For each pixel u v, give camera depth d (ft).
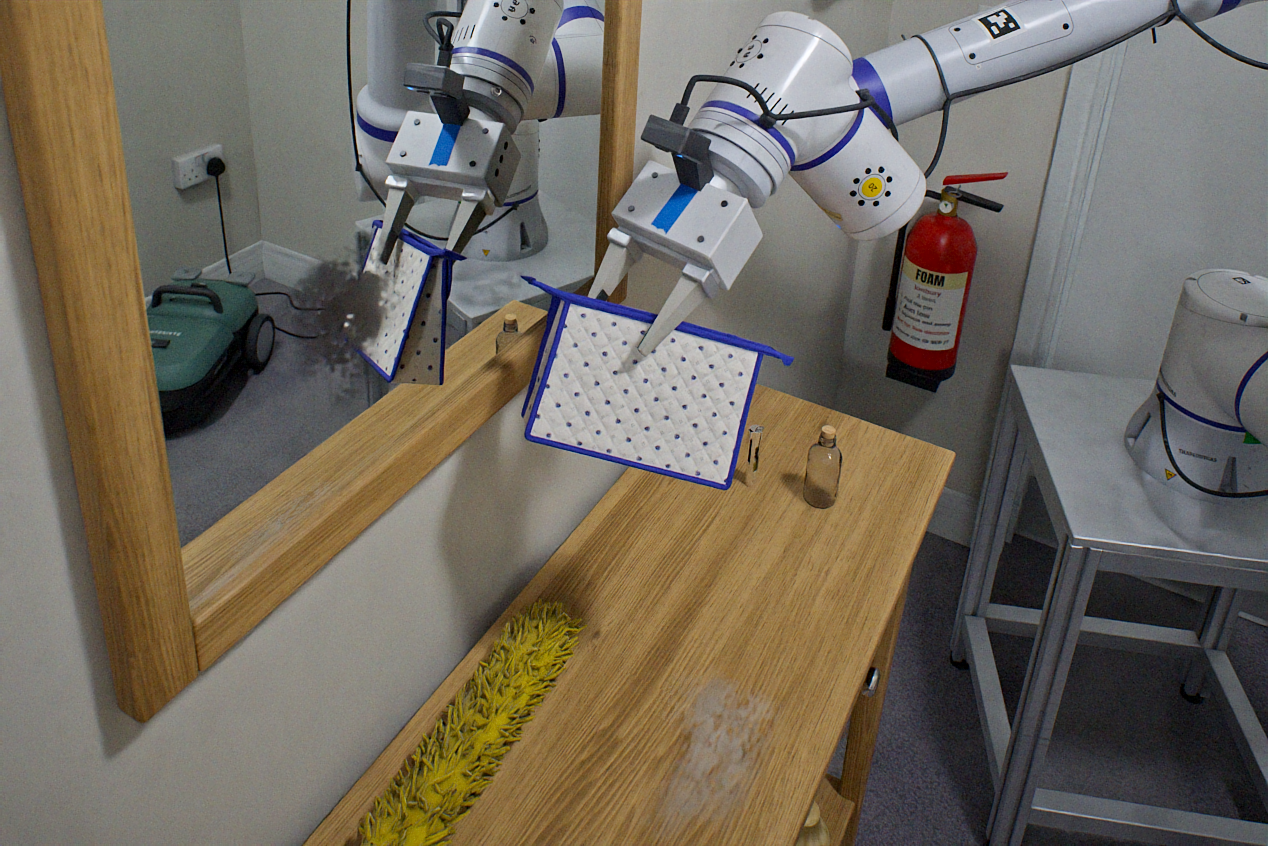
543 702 3.182
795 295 6.089
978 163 6.635
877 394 7.519
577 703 3.183
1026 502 7.461
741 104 3.039
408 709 3.216
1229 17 5.911
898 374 6.780
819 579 3.686
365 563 2.839
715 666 3.328
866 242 7.194
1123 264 6.620
